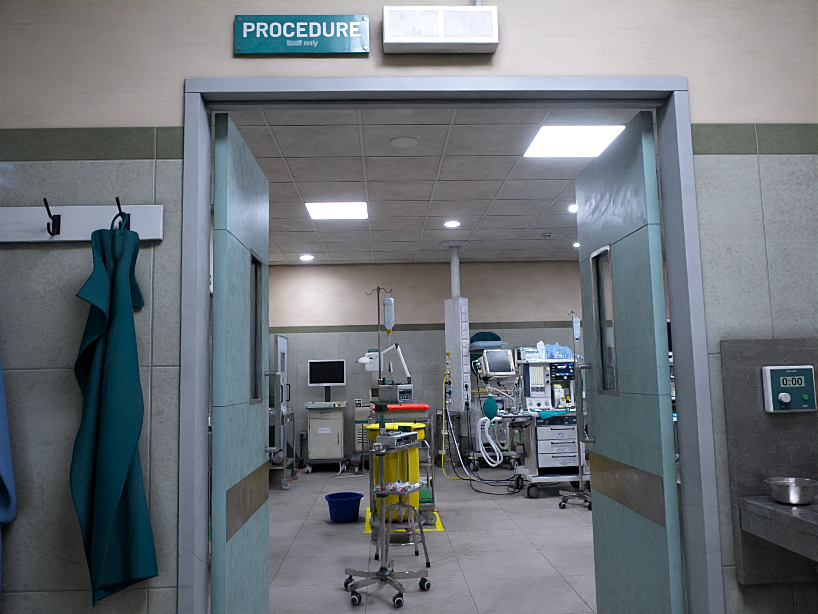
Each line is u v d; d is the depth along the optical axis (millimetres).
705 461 1773
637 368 2083
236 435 1996
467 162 4871
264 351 2496
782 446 1754
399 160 4790
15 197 1781
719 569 1743
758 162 1882
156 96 1835
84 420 1621
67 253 1770
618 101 1939
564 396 6845
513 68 1888
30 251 1767
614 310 2281
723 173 1874
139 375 1669
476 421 8251
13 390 1725
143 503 1647
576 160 4879
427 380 8992
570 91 1880
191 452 1719
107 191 1793
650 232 1979
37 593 1671
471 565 4114
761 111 1906
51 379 1732
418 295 9122
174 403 1739
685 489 1863
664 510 1897
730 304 1832
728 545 1759
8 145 1796
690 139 1873
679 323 1884
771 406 1735
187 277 1769
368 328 9037
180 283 1774
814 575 1720
